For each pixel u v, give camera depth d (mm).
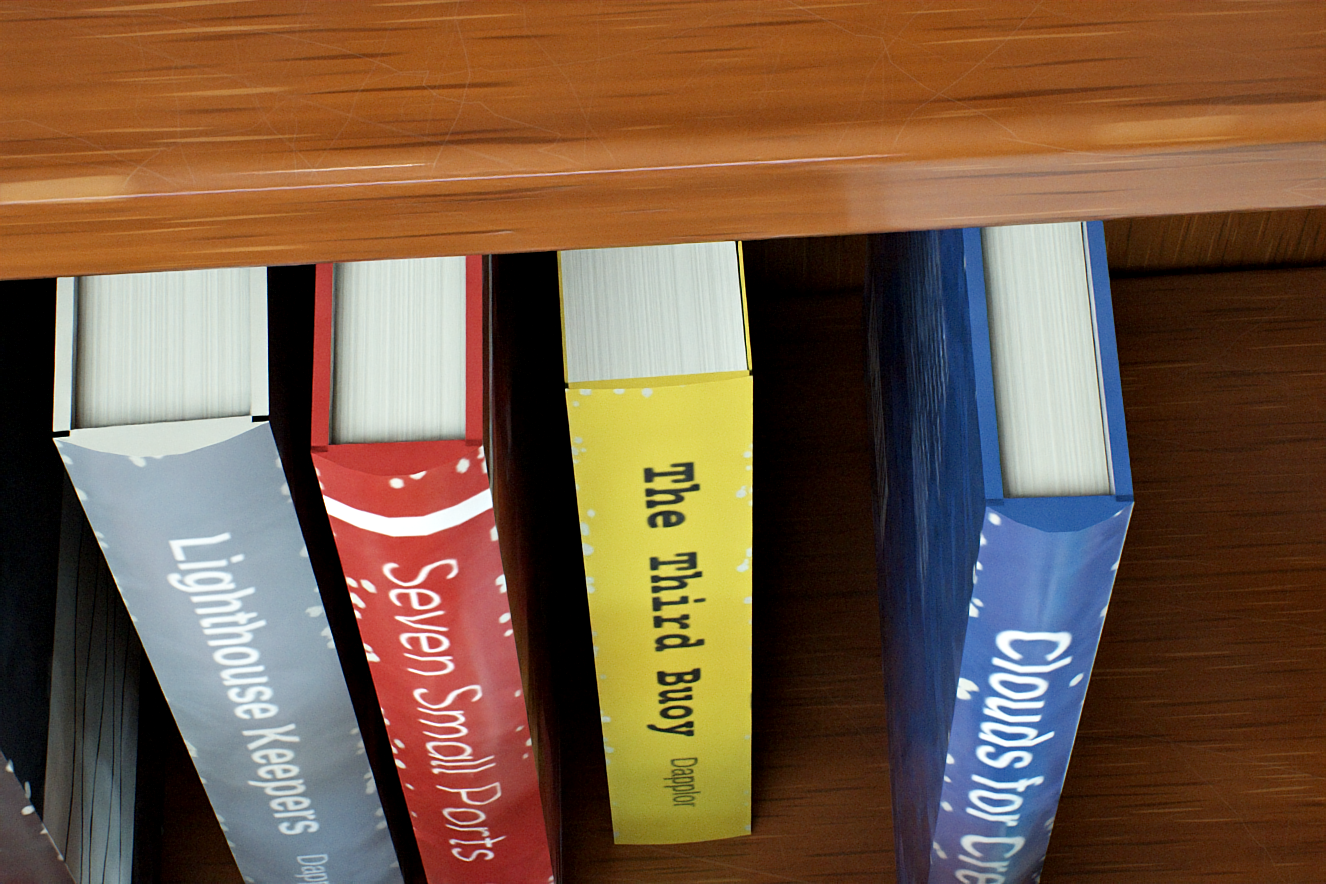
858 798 568
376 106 265
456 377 388
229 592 423
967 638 397
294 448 416
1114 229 611
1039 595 376
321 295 391
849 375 612
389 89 266
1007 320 379
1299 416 605
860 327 618
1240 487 598
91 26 270
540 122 264
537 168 263
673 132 263
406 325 392
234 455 391
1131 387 609
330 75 267
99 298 401
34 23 270
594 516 443
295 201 264
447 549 399
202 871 564
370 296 395
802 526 596
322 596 438
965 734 423
